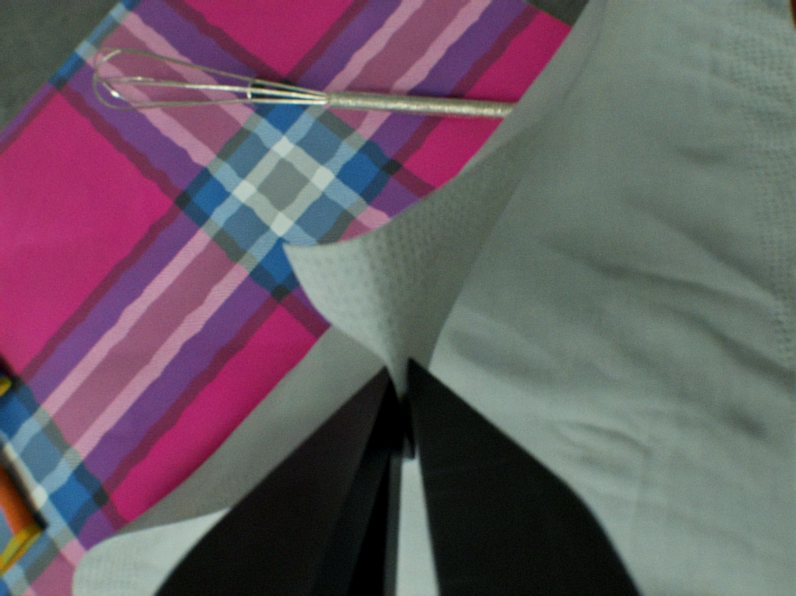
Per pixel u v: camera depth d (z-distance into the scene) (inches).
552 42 10.05
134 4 12.88
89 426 10.45
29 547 10.12
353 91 10.84
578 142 9.39
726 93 9.03
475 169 4.73
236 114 11.40
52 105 12.75
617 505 7.99
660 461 7.99
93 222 11.63
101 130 12.20
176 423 10.03
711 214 8.63
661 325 8.42
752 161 8.67
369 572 4.17
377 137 10.46
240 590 2.93
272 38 11.65
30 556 10.10
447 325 9.23
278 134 11.03
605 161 9.24
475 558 2.83
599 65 9.37
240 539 3.29
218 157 11.25
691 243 8.60
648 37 9.39
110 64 12.61
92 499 10.08
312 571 2.98
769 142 8.68
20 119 12.89
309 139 10.82
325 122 10.83
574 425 8.39
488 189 5.13
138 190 11.55
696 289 8.43
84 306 11.14
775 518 7.45
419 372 4.87
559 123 9.42
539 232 9.23
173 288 10.75
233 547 3.24
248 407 9.76
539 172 9.40
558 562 2.69
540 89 7.78
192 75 11.90
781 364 7.90
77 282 11.34
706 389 8.06
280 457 7.08
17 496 10.27
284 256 10.34
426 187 9.97
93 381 10.67
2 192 12.48
